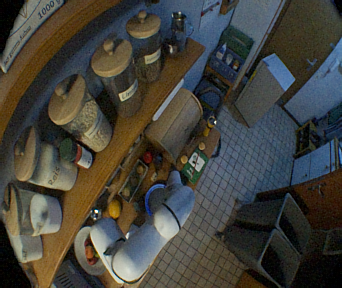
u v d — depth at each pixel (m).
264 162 1.850
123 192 0.729
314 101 1.660
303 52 1.361
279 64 1.408
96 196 0.295
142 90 0.408
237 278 1.276
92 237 0.281
